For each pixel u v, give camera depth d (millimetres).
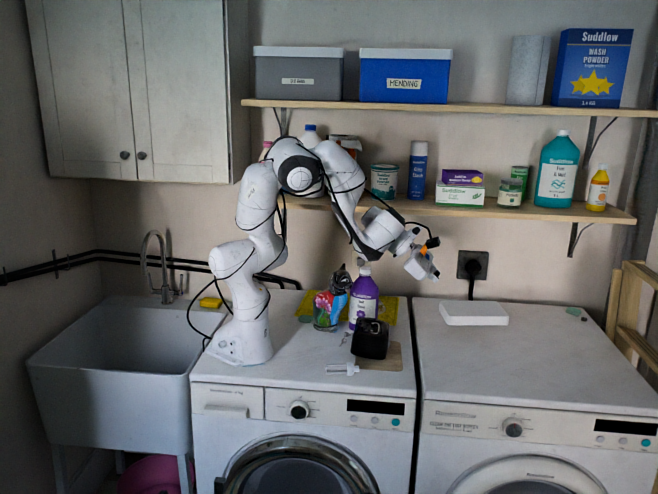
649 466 1507
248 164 2095
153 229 2113
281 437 1590
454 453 1562
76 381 1787
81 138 1882
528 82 1779
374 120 2041
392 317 1962
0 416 1773
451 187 1890
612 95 1756
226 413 1565
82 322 2140
